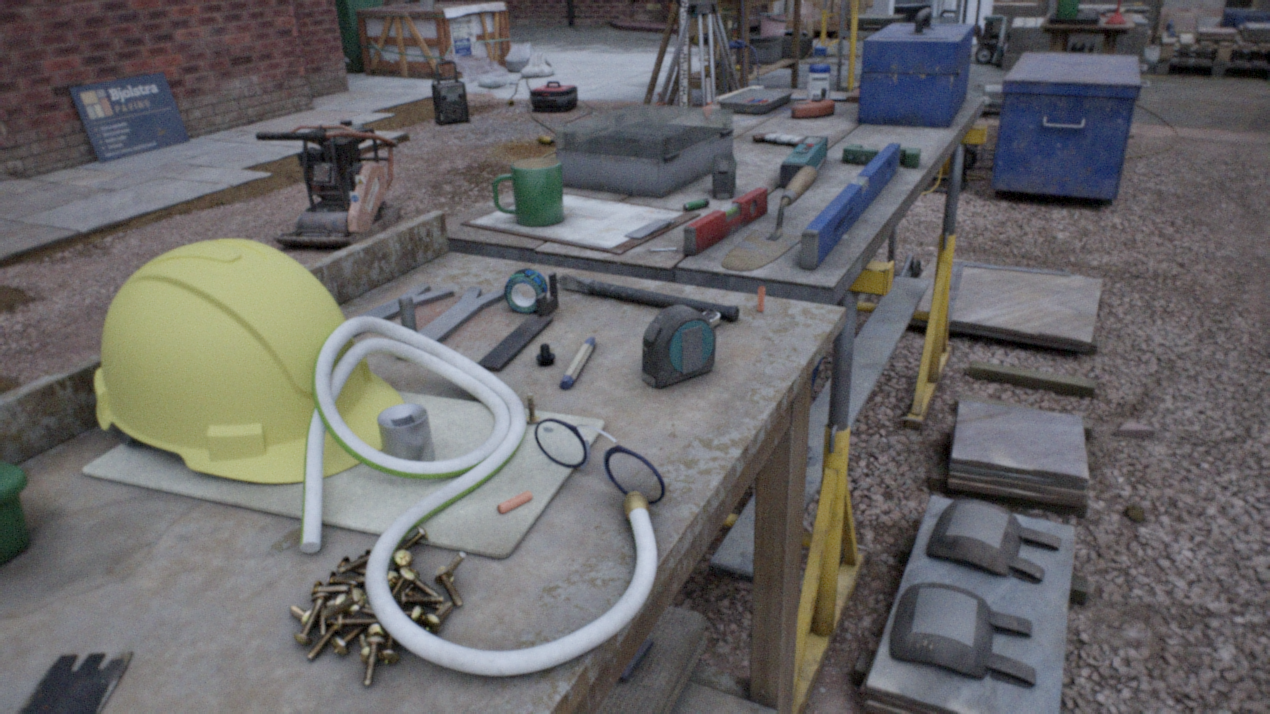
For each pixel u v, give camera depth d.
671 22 5.771
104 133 5.591
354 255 1.118
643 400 0.856
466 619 0.586
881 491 2.115
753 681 1.219
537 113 6.915
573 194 1.591
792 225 1.391
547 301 1.050
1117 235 3.767
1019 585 1.635
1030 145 4.077
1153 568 1.818
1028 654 1.479
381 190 4.150
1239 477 2.103
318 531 0.654
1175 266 3.404
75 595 0.619
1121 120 3.871
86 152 5.583
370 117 6.709
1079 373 2.629
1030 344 2.800
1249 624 1.669
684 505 0.696
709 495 0.709
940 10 9.173
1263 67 7.321
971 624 1.480
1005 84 4.016
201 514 0.705
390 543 0.617
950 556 1.676
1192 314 2.987
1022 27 8.035
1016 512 2.014
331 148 3.896
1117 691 1.537
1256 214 3.981
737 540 1.538
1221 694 1.519
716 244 1.318
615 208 1.498
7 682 0.544
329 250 3.942
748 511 1.614
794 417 1.024
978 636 1.466
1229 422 2.337
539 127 6.387
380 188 4.139
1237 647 1.617
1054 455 1.989
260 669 0.550
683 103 5.667
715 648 1.664
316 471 0.685
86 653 0.566
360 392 0.815
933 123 2.039
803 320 1.019
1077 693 1.529
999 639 1.513
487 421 0.818
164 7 5.890
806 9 11.424
